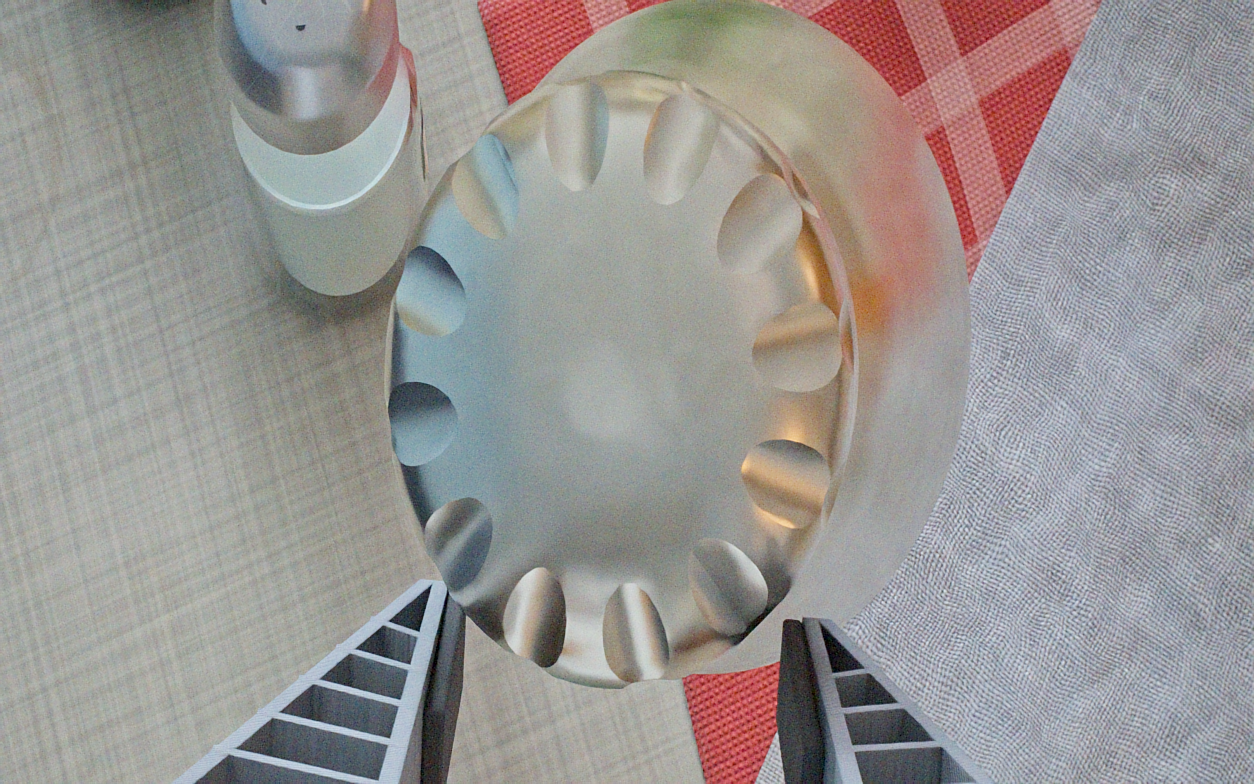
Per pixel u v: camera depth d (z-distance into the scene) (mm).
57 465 533
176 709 519
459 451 217
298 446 532
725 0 312
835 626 248
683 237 212
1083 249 534
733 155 214
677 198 212
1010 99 544
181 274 543
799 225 215
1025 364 528
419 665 225
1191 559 517
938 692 512
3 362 539
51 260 545
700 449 212
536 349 214
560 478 214
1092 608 515
